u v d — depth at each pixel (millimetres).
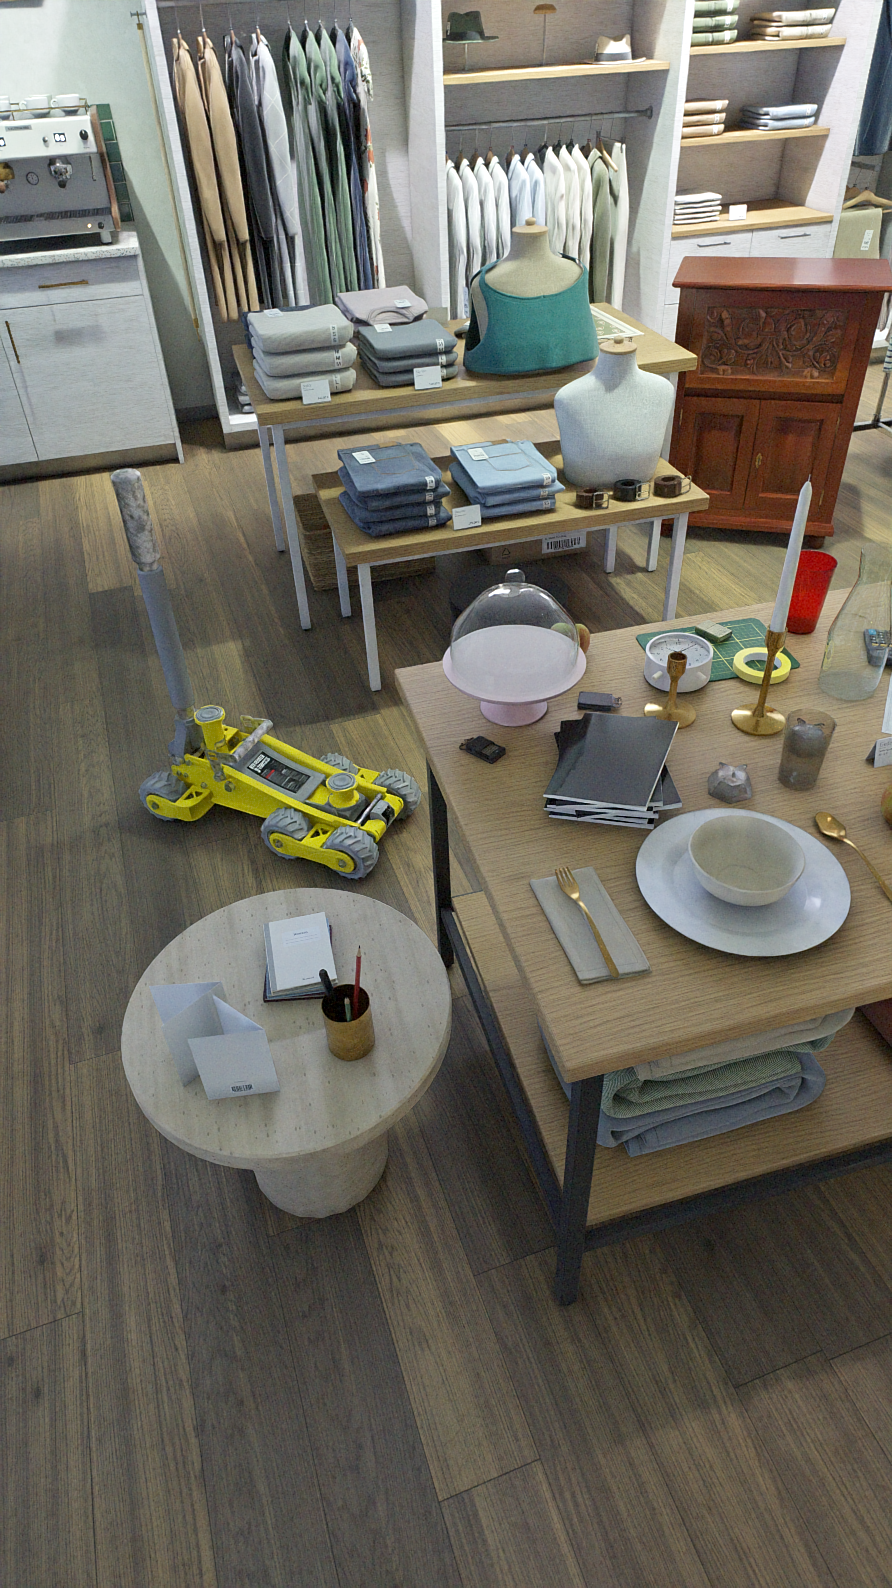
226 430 4577
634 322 3365
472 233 4342
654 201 4572
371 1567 1337
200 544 3886
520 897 1266
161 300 4665
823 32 4368
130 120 4208
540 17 4349
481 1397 1493
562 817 1380
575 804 1351
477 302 2867
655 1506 1377
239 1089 1397
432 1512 1383
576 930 1213
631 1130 1526
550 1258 1651
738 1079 1490
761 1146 1556
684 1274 1622
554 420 4820
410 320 3141
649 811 1326
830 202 4703
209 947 1631
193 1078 1431
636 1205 1491
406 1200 1741
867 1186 1726
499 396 2990
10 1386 1532
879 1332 1540
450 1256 1661
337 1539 1363
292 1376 1526
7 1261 1686
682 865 1292
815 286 3073
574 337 2890
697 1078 1487
